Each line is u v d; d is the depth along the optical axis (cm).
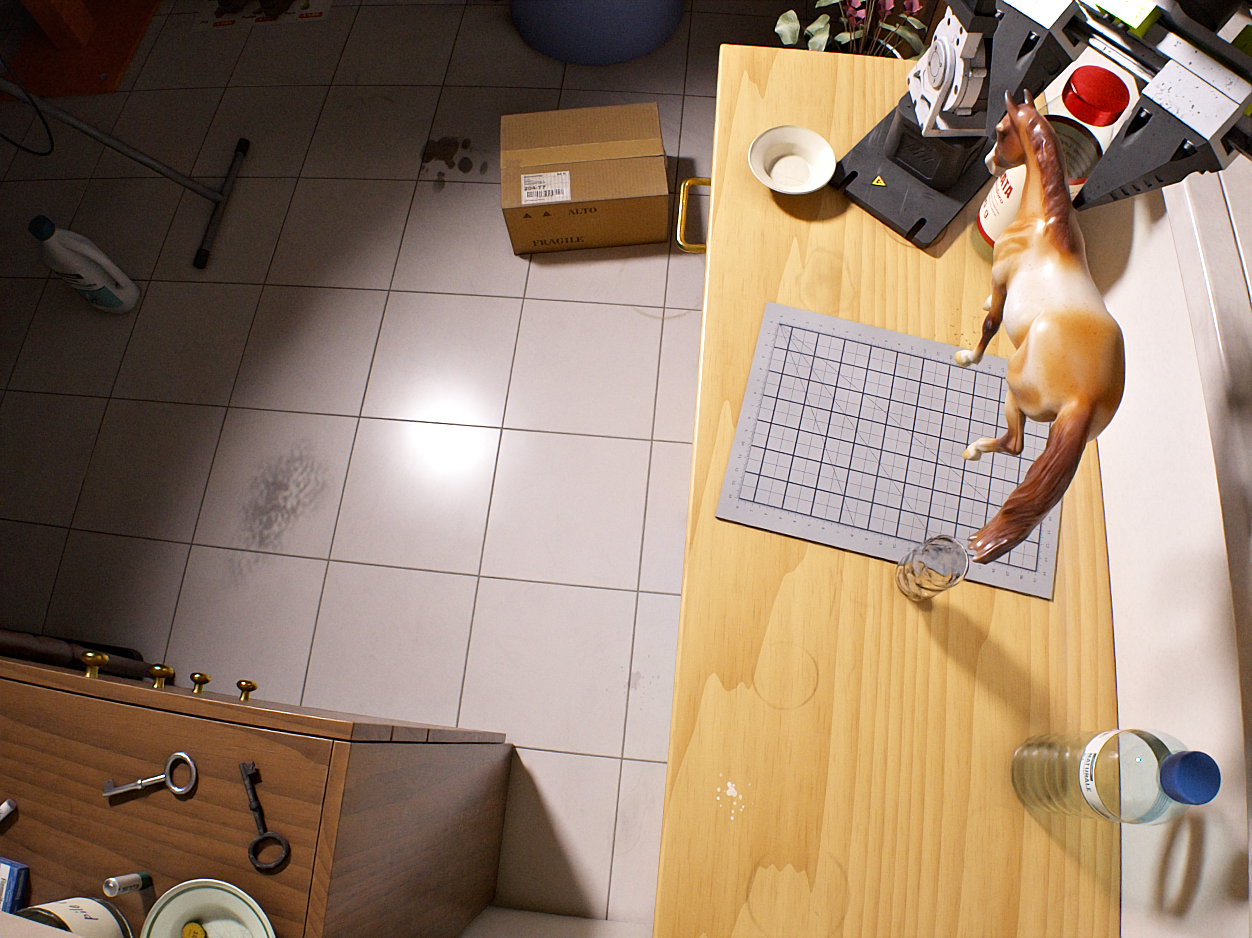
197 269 177.4
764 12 200.2
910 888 58.8
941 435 71.2
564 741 140.7
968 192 79.2
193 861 60.4
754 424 72.0
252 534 155.2
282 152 188.5
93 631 149.0
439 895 94.2
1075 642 64.8
